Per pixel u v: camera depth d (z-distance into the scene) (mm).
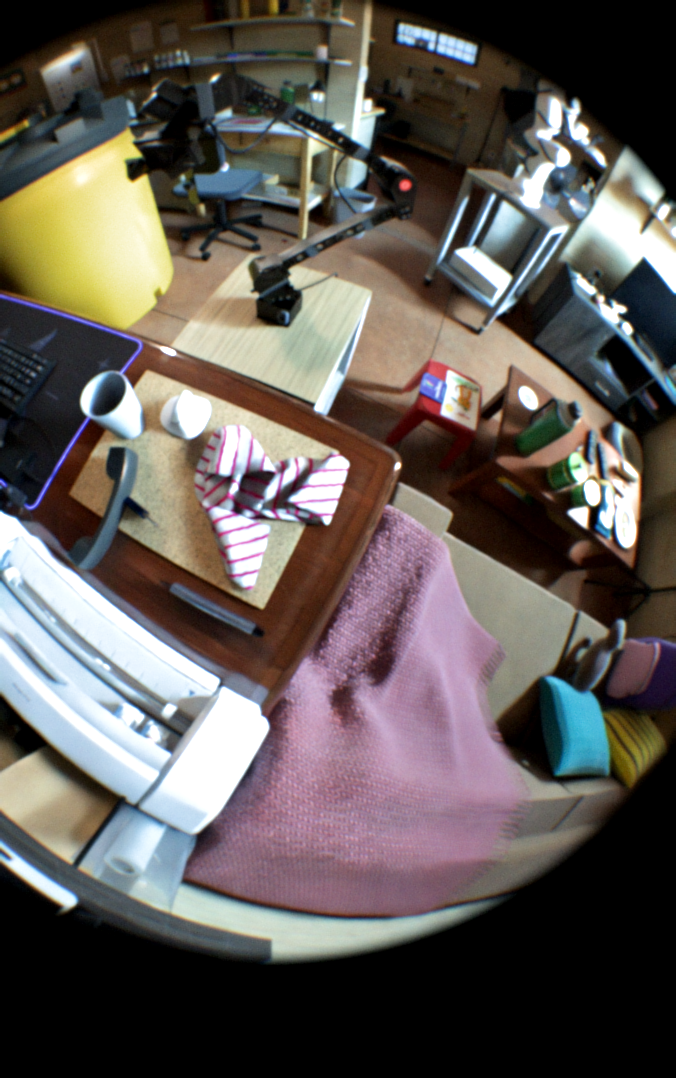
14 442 531
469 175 842
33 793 202
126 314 1488
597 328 1031
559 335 1277
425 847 227
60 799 223
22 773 224
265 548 483
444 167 2447
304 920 160
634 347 907
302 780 326
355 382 1427
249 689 425
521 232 1242
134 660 392
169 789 246
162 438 537
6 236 752
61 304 1210
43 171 601
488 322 1393
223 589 471
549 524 1091
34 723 262
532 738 564
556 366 1478
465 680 620
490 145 1907
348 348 1123
